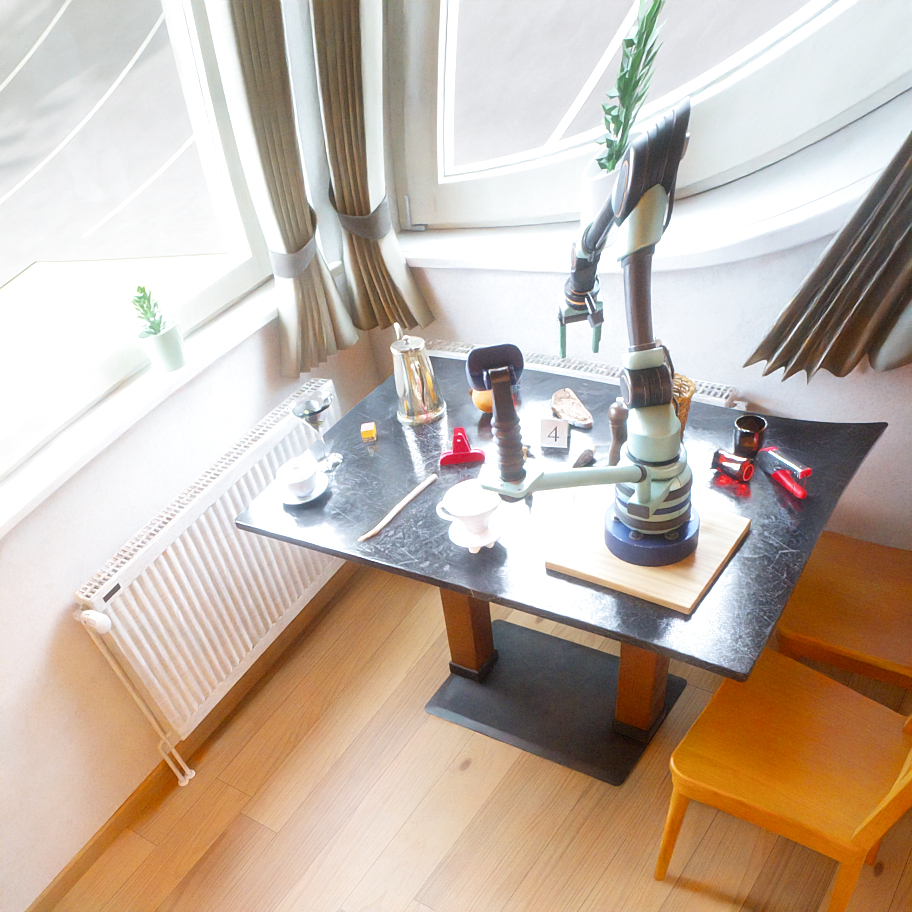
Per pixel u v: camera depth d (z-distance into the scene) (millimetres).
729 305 1568
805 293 1436
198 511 1971
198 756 2475
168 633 2082
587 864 1921
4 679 1871
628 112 1502
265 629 2372
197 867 2247
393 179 1916
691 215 1574
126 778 2328
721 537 1335
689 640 1259
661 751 2027
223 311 1989
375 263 1897
